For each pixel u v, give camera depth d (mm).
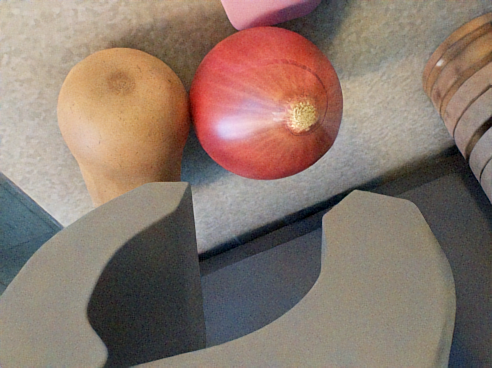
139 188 164
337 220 138
